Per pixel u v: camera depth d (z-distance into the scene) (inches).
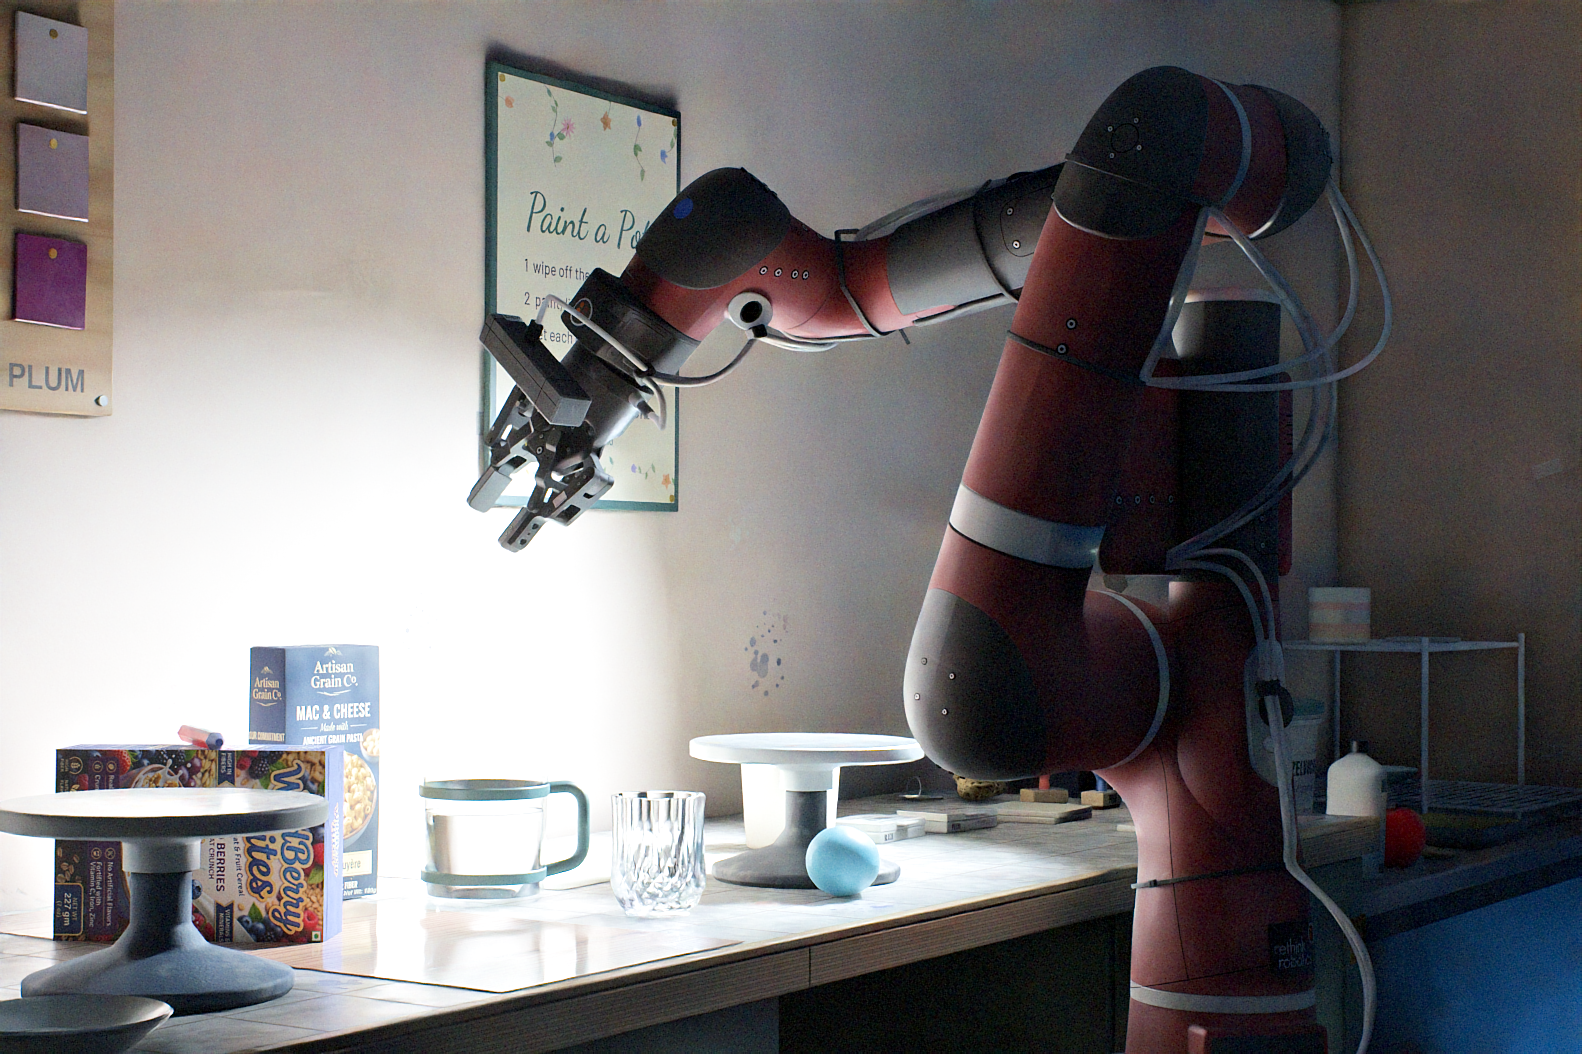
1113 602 74.02
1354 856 111.98
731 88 113.05
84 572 82.45
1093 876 90.78
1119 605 74.01
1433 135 170.39
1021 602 68.71
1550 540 165.80
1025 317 68.29
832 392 120.08
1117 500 72.00
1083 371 67.27
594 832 104.84
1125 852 98.59
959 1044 99.07
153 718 84.90
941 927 81.72
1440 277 170.01
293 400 90.30
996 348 133.50
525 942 73.07
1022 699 69.52
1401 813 128.40
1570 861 149.80
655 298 77.38
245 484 88.36
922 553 127.12
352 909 80.10
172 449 85.57
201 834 60.80
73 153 81.23
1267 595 72.81
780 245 77.90
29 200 79.78
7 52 79.35
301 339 90.63
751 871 86.85
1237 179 68.08
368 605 93.53
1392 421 171.72
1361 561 172.82
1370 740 172.36
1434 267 170.24
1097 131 67.45
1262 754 73.08
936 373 128.26
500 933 74.87
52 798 65.18
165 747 74.03
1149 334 67.46
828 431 119.79
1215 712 73.22
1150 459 73.09
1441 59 170.15
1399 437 171.44
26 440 80.51
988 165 132.73
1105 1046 95.60
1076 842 102.15
